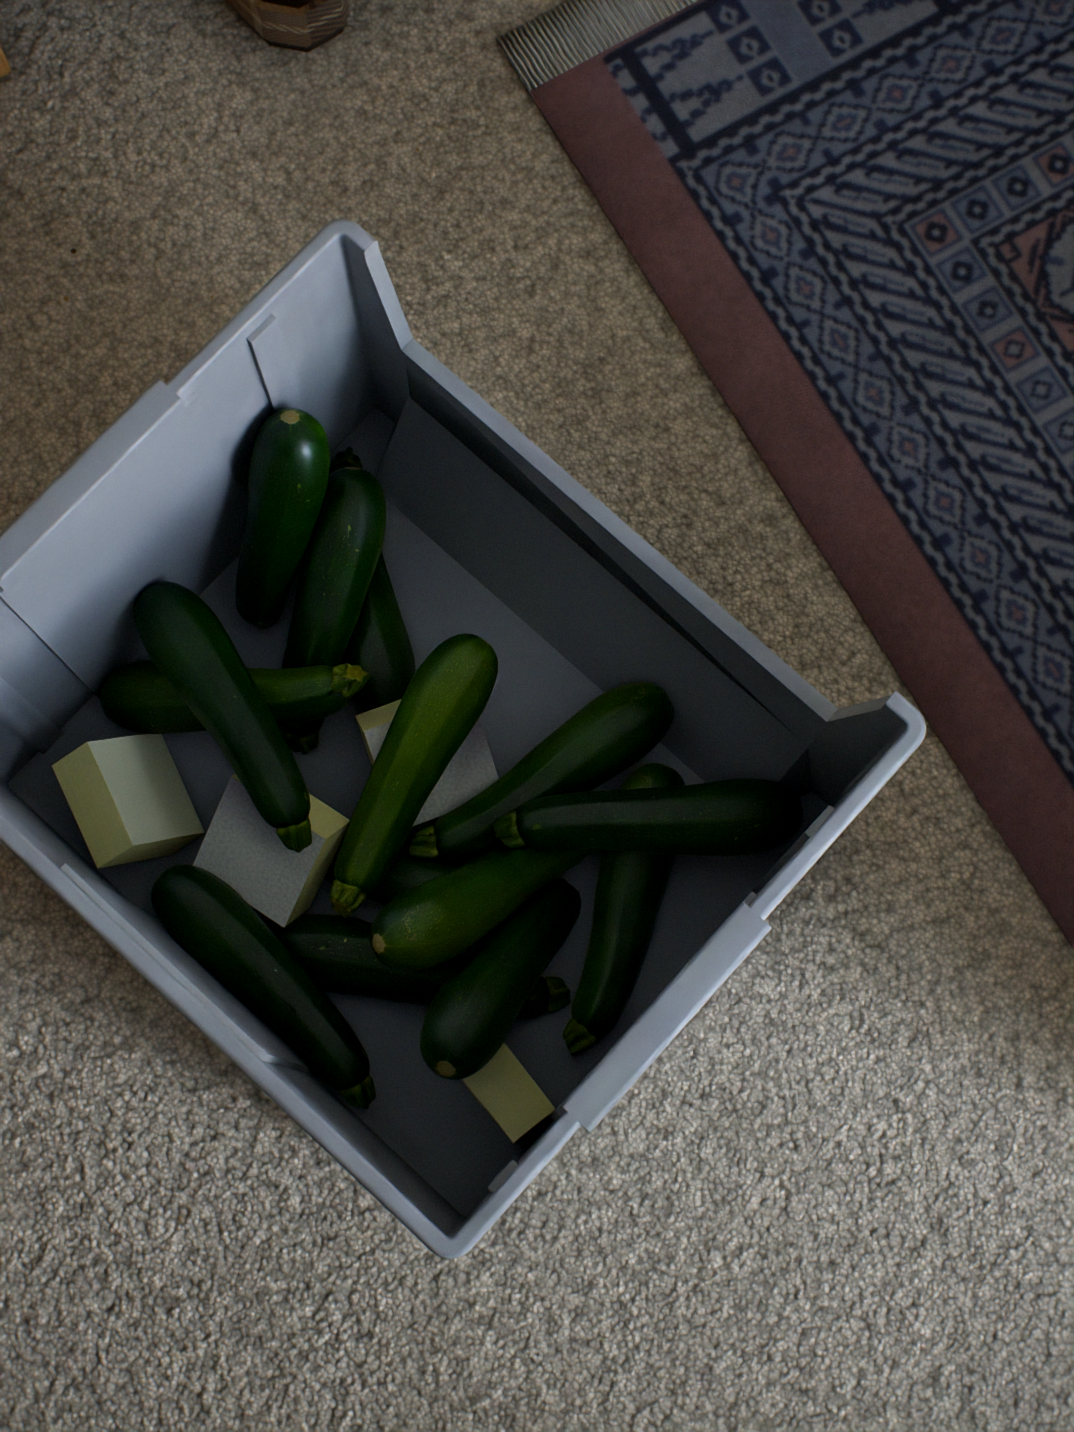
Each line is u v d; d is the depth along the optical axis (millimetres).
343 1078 1320
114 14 1573
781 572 1487
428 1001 1364
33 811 1410
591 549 1351
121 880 1414
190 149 1551
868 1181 1399
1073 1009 1424
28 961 1426
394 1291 1383
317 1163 1400
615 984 1365
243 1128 1404
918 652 1468
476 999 1266
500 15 1575
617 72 1558
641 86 1556
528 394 1513
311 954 1356
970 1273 1388
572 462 1502
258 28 1550
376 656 1394
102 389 1512
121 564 1287
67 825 1421
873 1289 1385
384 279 1237
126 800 1352
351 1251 1388
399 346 1304
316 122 1556
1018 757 1453
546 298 1528
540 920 1336
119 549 1266
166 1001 1421
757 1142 1404
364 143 1553
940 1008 1424
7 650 1249
